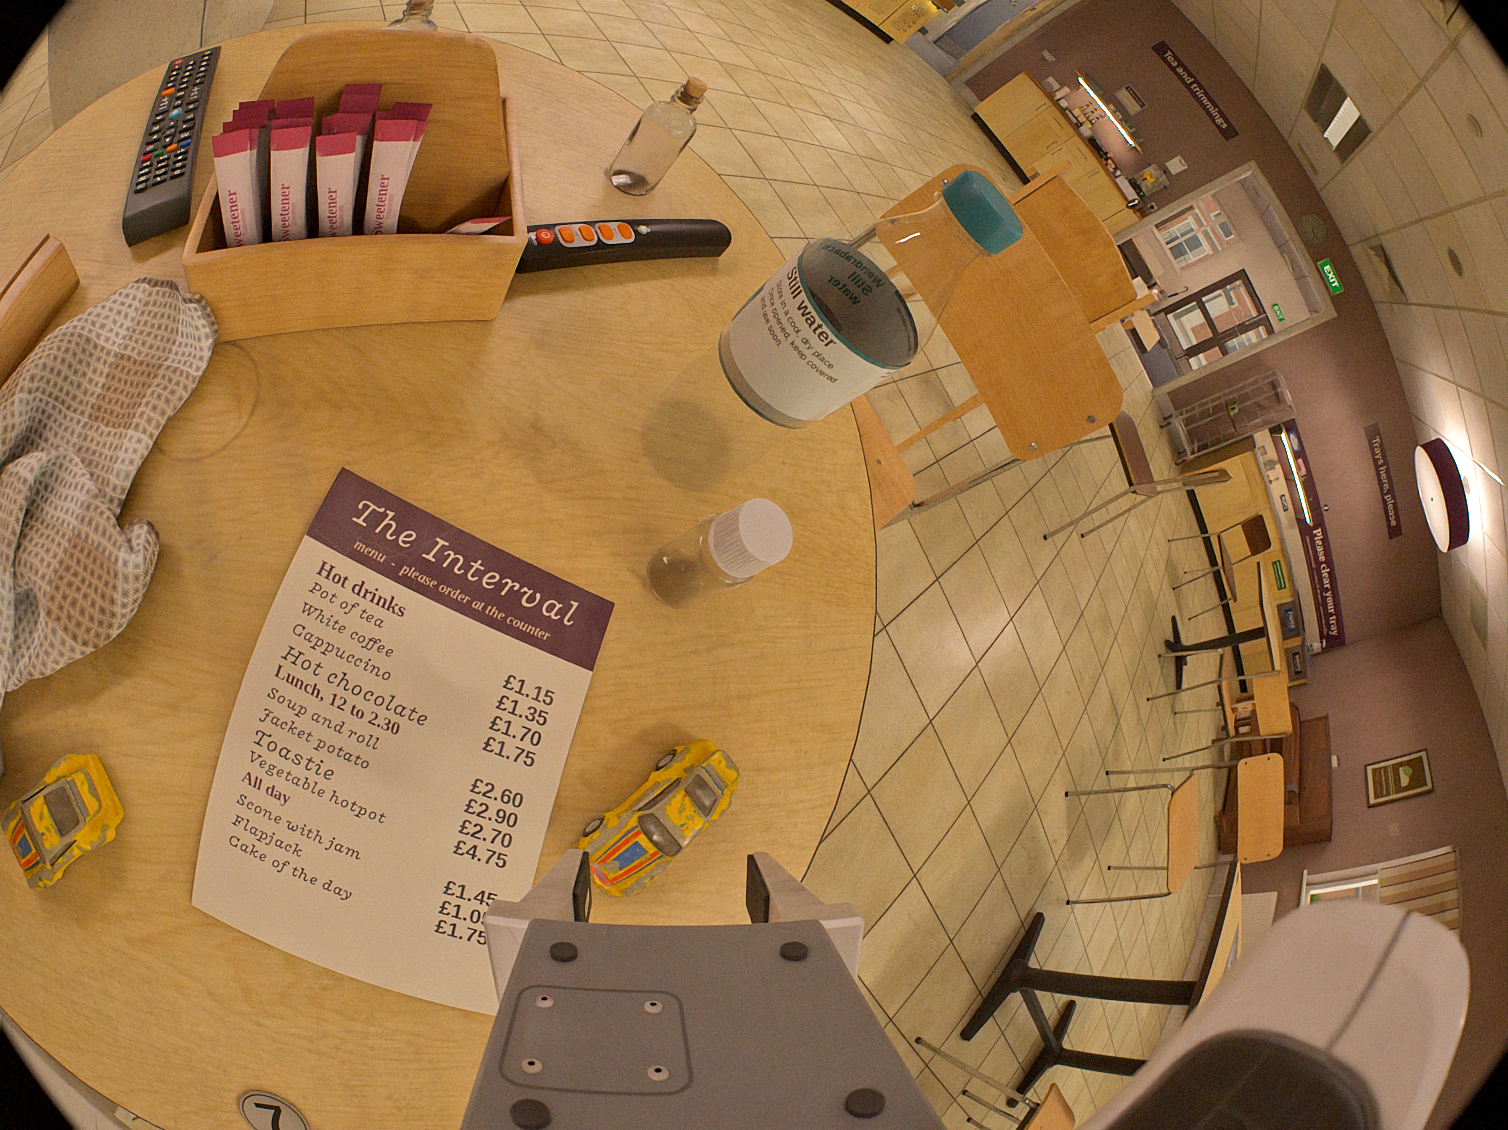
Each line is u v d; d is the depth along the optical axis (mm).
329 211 159
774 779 299
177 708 137
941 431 1899
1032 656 1887
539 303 290
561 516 269
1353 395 3323
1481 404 1280
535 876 213
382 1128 117
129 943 80
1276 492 4353
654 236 330
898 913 1240
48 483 97
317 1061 117
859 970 1126
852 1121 54
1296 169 2759
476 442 251
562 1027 72
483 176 219
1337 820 2593
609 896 229
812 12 3112
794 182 1871
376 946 158
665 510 305
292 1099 98
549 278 297
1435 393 2037
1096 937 1810
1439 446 1952
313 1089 108
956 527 1788
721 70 1898
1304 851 2653
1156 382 5498
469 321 262
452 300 238
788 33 2567
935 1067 1158
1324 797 2683
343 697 185
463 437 248
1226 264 6609
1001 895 1488
